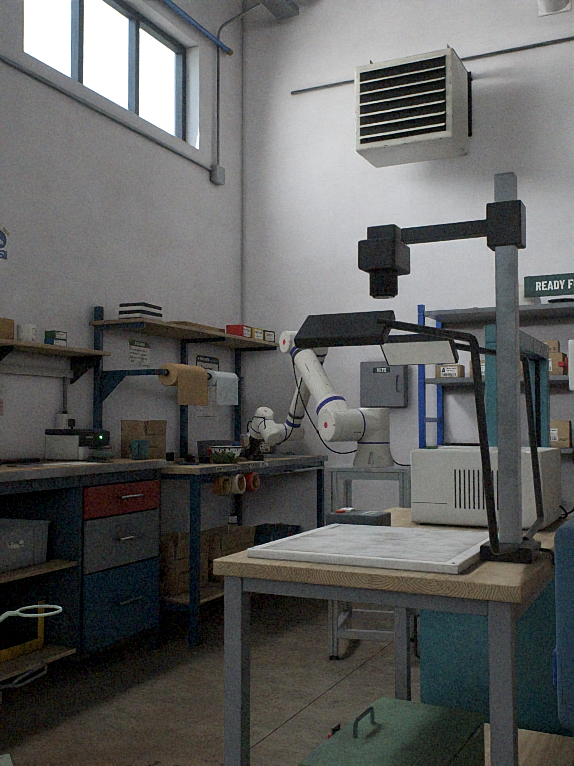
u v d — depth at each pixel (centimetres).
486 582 141.1
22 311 397.1
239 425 574.9
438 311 486.7
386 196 551.0
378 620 460.3
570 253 498.1
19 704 324.9
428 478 217.5
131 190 478.1
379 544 172.0
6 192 389.6
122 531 372.6
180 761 270.1
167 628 442.8
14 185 394.4
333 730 183.4
